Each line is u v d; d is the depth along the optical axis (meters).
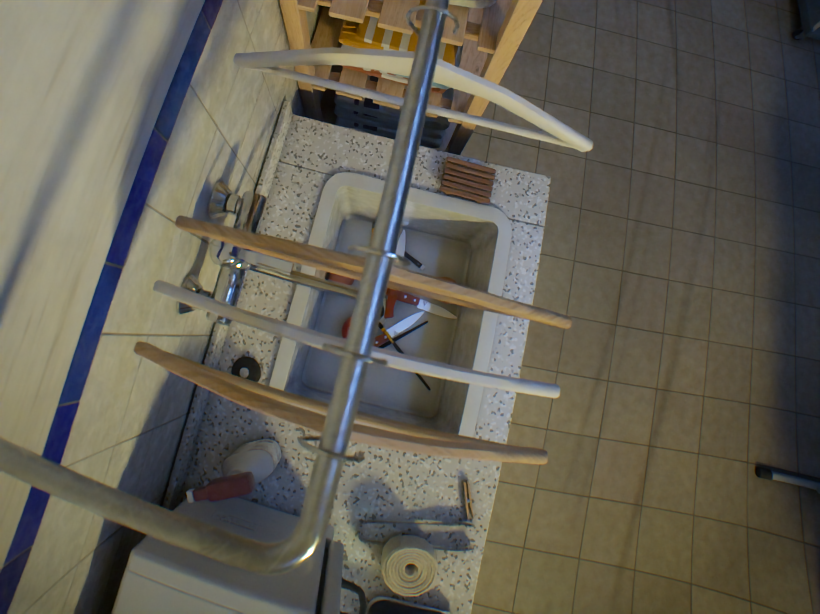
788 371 1.753
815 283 1.884
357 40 1.164
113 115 0.502
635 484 1.624
